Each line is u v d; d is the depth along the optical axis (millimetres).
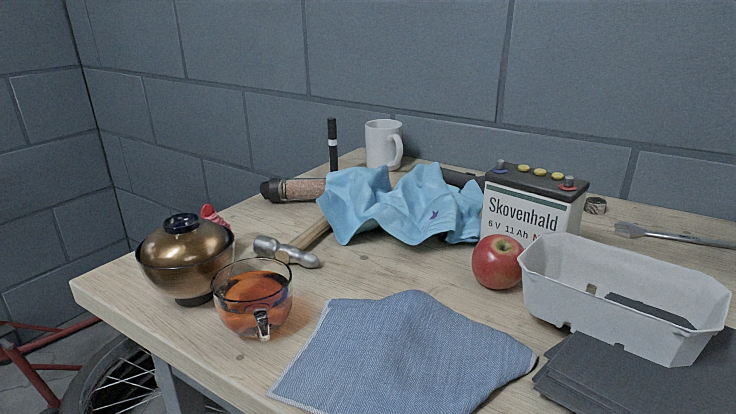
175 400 728
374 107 1094
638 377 429
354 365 473
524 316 553
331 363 483
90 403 1287
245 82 1305
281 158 1336
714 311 456
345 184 803
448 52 943
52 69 1698
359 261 669
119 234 2060
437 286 611
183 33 1377
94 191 1926
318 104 1186
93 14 1603
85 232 1933
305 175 980
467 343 498
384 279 627
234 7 1226
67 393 1290
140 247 566
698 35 711
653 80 765
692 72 732
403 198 775
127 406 1549
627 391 415
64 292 1917
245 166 1442
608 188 865
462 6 894
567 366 442
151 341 543
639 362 445
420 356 488
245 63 1278
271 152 1351
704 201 787
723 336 469
